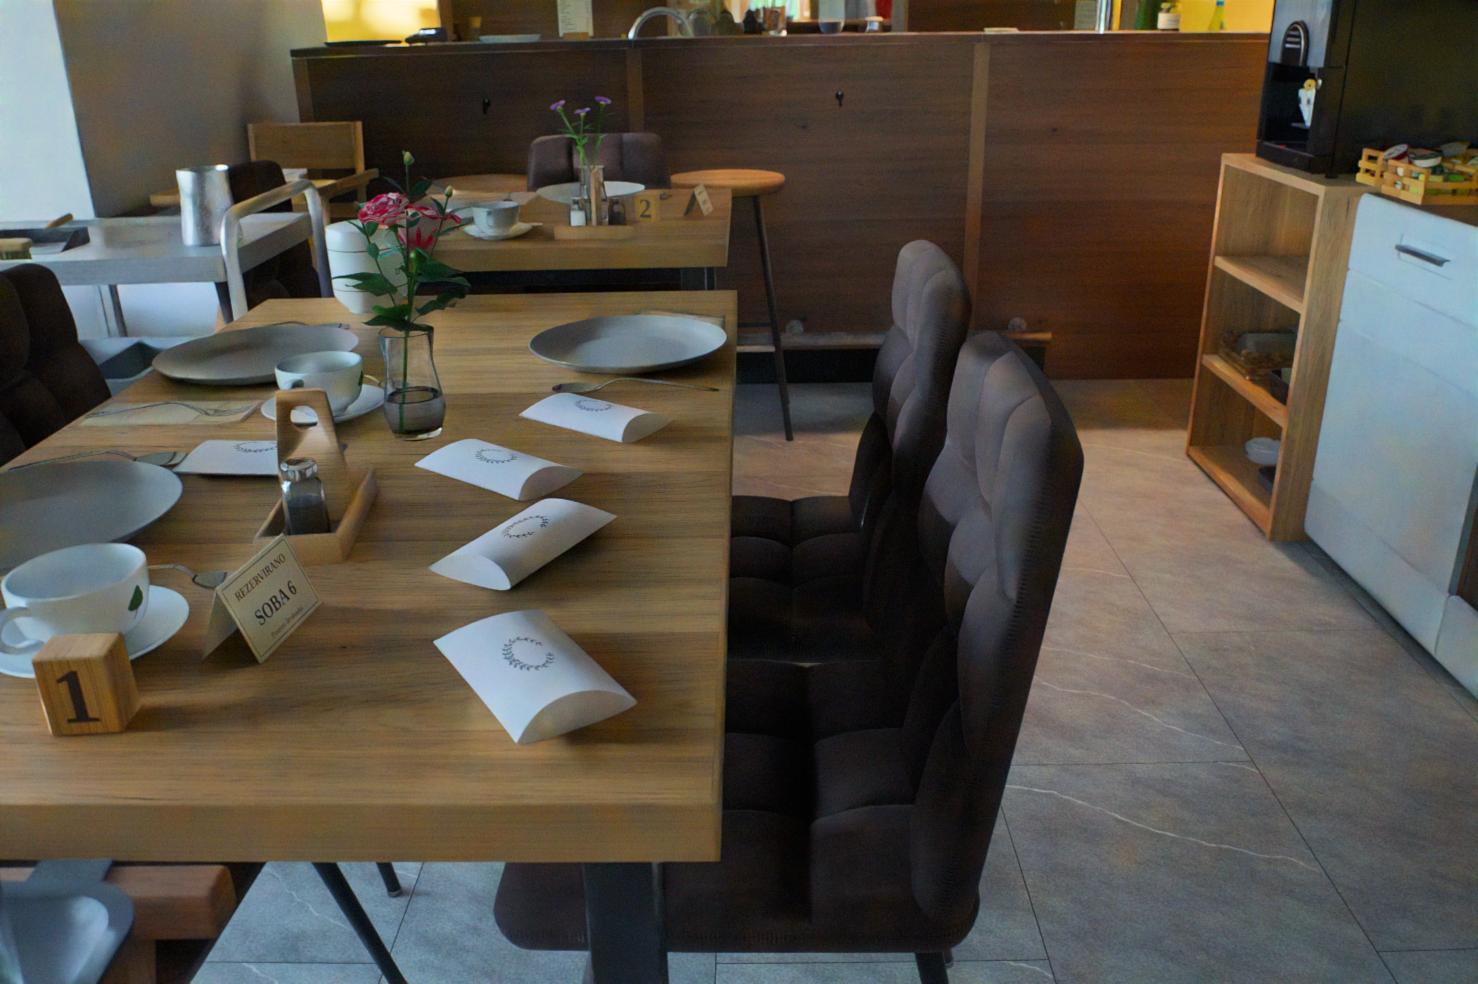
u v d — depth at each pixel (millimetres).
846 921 1048
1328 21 2482
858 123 3732
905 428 1450
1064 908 1693
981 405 1112
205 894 652
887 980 1575
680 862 1103
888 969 1593
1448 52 2483
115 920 601
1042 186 3799
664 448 1299
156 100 3280
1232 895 1707
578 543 1073
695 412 1411
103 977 568
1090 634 2427
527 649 840
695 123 3737
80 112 2905
